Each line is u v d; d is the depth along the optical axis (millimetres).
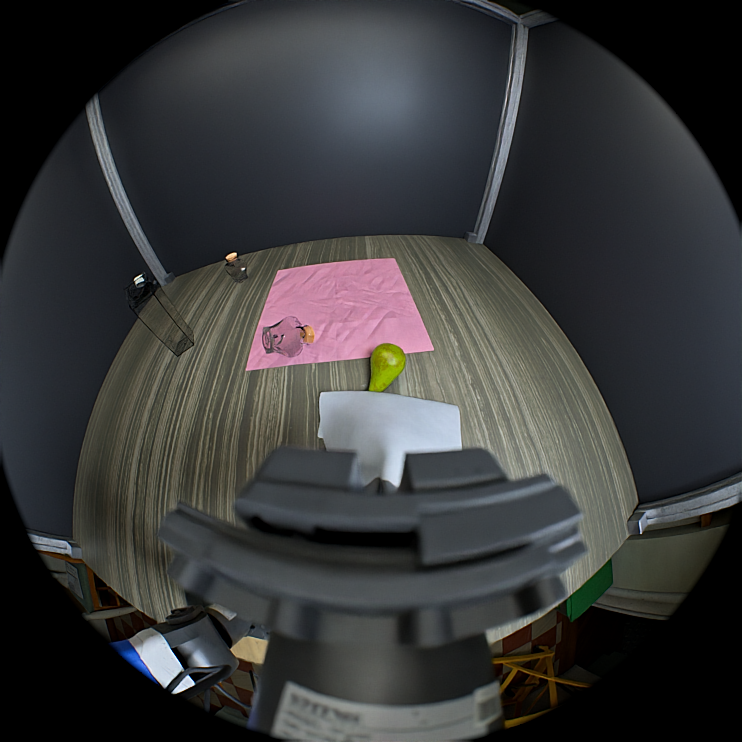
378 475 143
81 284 190
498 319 453
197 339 404
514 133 331
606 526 161
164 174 284
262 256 639
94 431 216
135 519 150
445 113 333
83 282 196
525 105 219
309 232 661
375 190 566
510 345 405
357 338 404
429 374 360
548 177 318
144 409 285
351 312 447
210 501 215
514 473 255
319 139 389
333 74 209
